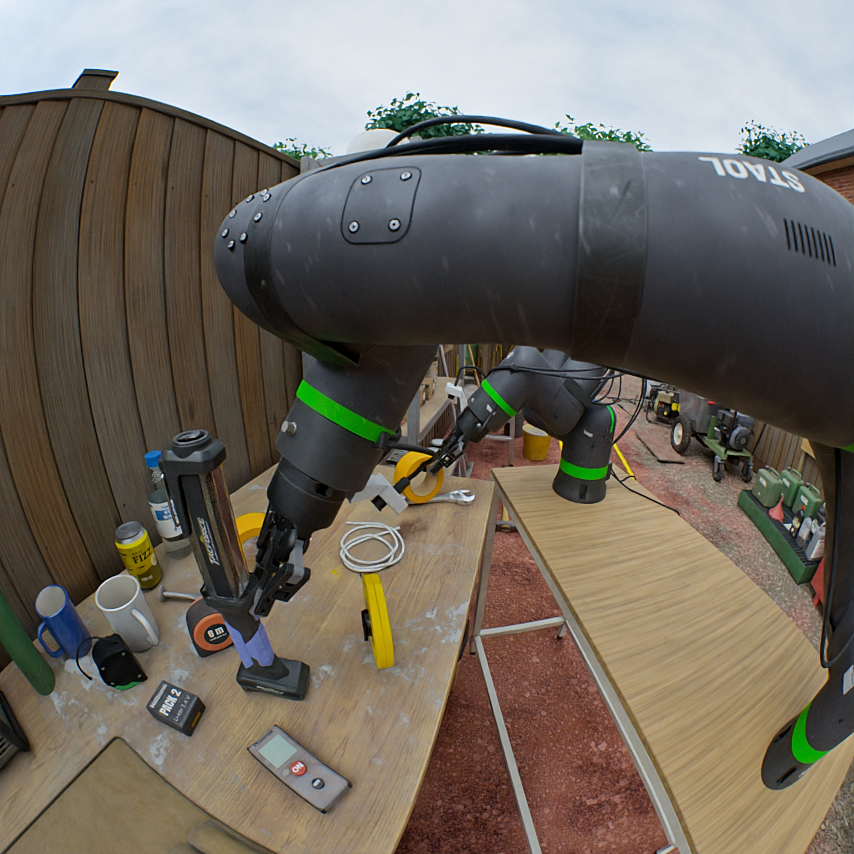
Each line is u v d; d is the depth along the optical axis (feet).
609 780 2.129
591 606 1.711
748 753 0.457
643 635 1.447
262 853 0.391
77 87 0.663
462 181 0.404
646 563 1.989
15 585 0.815
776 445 7.472
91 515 1.516
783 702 0.587
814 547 3.724
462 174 0.408
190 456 0.835
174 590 1.610
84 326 1.429
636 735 0.958
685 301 0.303
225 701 1.057
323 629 1.536
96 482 1.570
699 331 0.309
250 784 0.717
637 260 0.316
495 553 6.314
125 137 1.313
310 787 0.730
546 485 3.101
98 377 1.573
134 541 1.484
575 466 2.776
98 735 0.556
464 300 0.452
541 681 3.688
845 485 0.533
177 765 0.667
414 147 0.558
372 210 0.443
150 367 1.962
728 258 0.256
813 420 0.260
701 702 0.942
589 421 2.640
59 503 1.299
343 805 0.718
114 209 1.450
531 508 2.743
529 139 0.459
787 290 0.219
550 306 0.406
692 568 1.855
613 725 2.855
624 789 1.925
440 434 11.506
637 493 2.855
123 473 1.784
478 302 0.446
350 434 0.954
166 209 1.836
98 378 1.574
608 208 0.316
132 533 1.510
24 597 0.863
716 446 8.632
